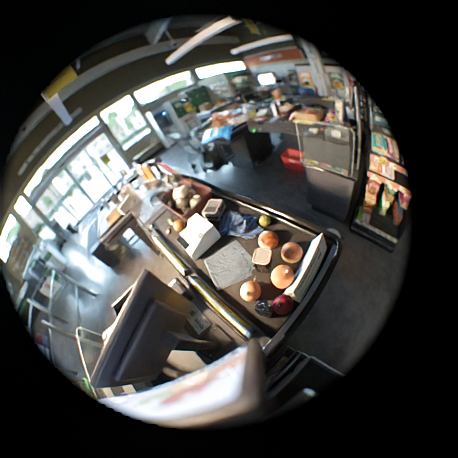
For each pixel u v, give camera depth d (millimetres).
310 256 537
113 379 202
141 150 5947
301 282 492
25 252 3583
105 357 204
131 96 4637
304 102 2471
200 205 1062
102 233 1610
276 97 2697
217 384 87
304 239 669
